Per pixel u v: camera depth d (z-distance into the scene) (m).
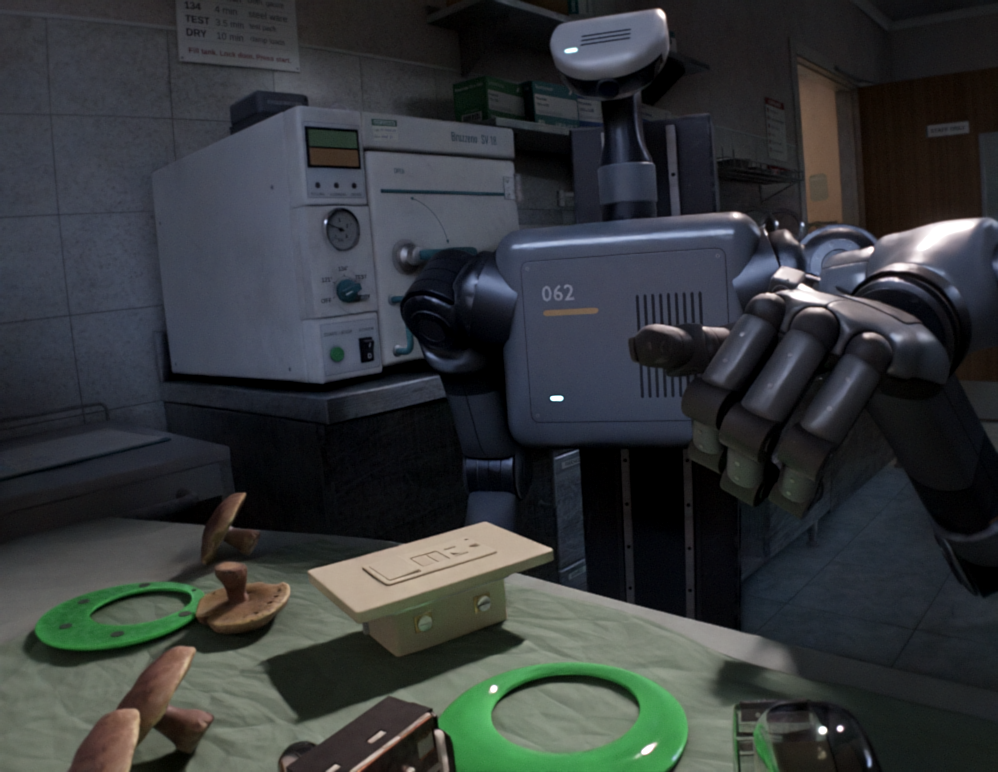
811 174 5.710
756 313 0.302
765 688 0.320
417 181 1.204
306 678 0.362
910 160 4.358
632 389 0.793
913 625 2.016
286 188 1.082
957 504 0.521
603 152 0.818
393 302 1.175
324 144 1.070
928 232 0.391
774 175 3.053
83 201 1.349
